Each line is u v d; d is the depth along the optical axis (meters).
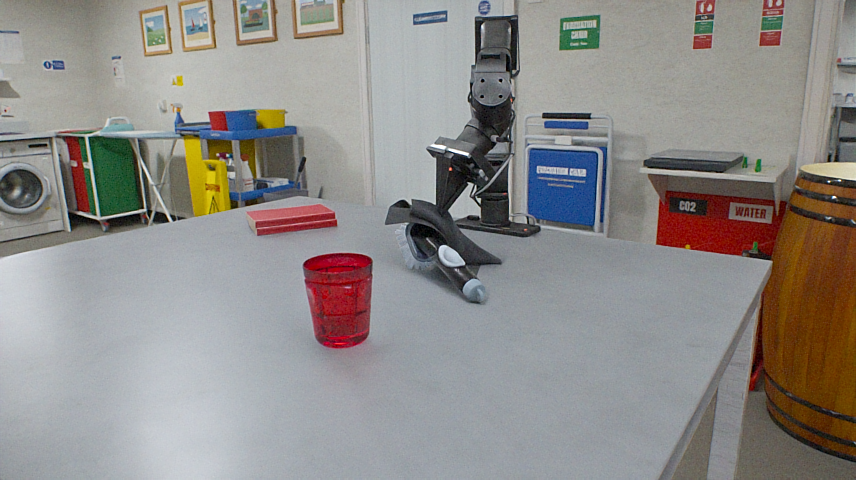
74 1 5.487
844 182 1.689
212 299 0.854
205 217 1.425
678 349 0.660
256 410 0.552
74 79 5.586
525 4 2.803
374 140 3.596
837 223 1.702
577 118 2.634
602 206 2.651
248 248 1.131
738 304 0.790
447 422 0.526
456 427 0.518
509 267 0.977
